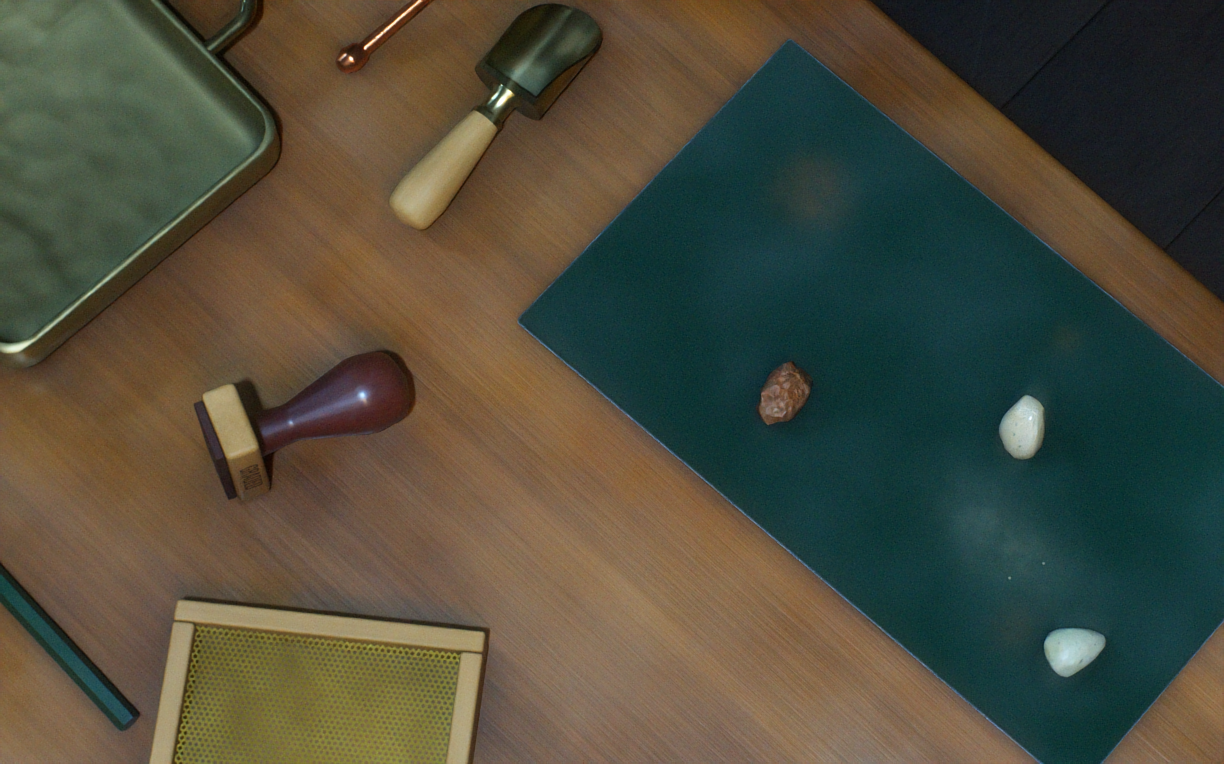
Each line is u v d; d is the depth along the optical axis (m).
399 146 1.113
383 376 1.051
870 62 1.129
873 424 1.082
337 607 1.060
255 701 1.035
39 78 1.113
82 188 1.101
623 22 1.131
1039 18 1.973
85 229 1.096
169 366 1.085
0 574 1.053
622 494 1.076
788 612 1.065
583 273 1.096
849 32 1.133
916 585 1.065
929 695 1.057
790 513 1.071
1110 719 1.053
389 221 1.104
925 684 1.058
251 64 1.121
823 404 1.084
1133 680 1.057
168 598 1.059
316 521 1.069
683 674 1.057
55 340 1.073
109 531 1.066
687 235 1.102
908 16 1.970
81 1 1.123
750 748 1.049
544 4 1.124
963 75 1.959
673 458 1.080
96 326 1.088
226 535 1.066
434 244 1.102
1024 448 1.076
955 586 1.065
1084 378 1.090
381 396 1.050
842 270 1.100
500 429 1.081
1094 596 1.066
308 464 1.075
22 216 1.097
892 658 1.061
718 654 1.059
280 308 1.093
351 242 1.101
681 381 1.085
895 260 1.101
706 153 1.112
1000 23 1.971
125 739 1.043
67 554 1.063
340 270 1.098
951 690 1.058
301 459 1.076
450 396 1.085
